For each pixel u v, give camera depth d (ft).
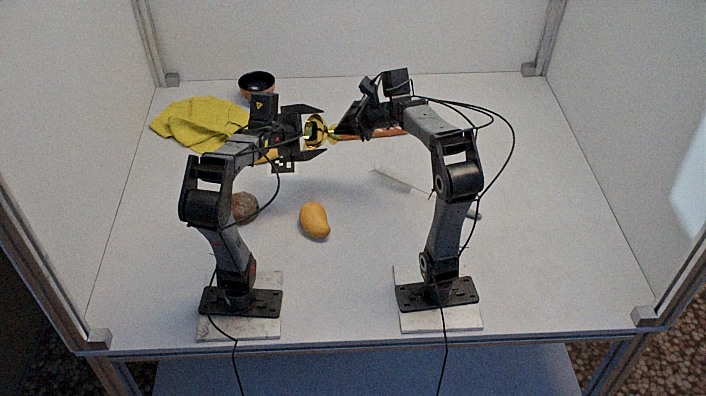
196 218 3.460
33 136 3.820
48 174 4.006
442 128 3.733
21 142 3.668
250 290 4.284
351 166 5.676
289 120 4.612
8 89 3.540
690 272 3.928
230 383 6.052
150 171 5.637
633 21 4.775
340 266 4.825
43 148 3.949
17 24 3.671
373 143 5.915
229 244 3.836
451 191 3.588
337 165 5.687
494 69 6.781
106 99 5.113
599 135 5.444
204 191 3.492
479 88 6.573
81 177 4.538
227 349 4.351
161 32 6.256
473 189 3.603
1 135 3.446
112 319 4.477
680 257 4.248
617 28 5.039
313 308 4.540
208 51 6.444
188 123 5.876
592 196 5.379
